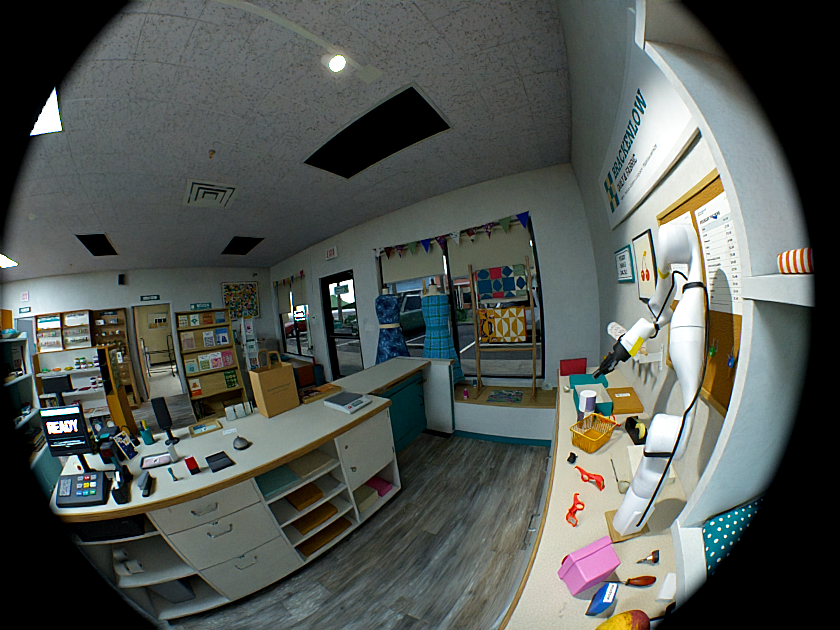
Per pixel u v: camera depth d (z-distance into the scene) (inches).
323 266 164.76
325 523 35.67
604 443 22.78
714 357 8.42
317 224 128.72
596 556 6.09
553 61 26.43
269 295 221.56
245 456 29.64
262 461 29.17
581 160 54.21
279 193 83.23
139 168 32.08
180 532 11.97
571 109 41.29
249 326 133.18
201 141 38.49
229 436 35.27
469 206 100.41
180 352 91.23
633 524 7.23
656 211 19.53
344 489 43.63
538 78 33.23
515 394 85.24
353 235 144.63
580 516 13.01
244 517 22.66
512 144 64.69
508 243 94.44
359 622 14.22
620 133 20.88
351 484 43.70
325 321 170.47
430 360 91.98
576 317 77.43
